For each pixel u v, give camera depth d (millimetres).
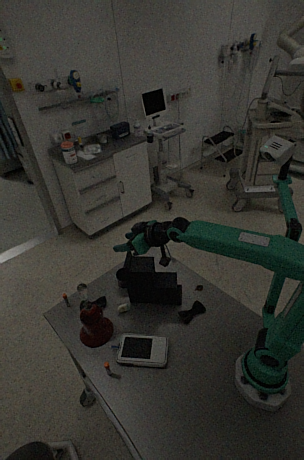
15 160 4340
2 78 2186
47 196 2837
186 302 1227
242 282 2441
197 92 3682
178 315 1178
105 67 2692
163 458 823
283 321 709
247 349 1048
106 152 2631
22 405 1793
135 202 3184
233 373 984
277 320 767
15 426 1718
